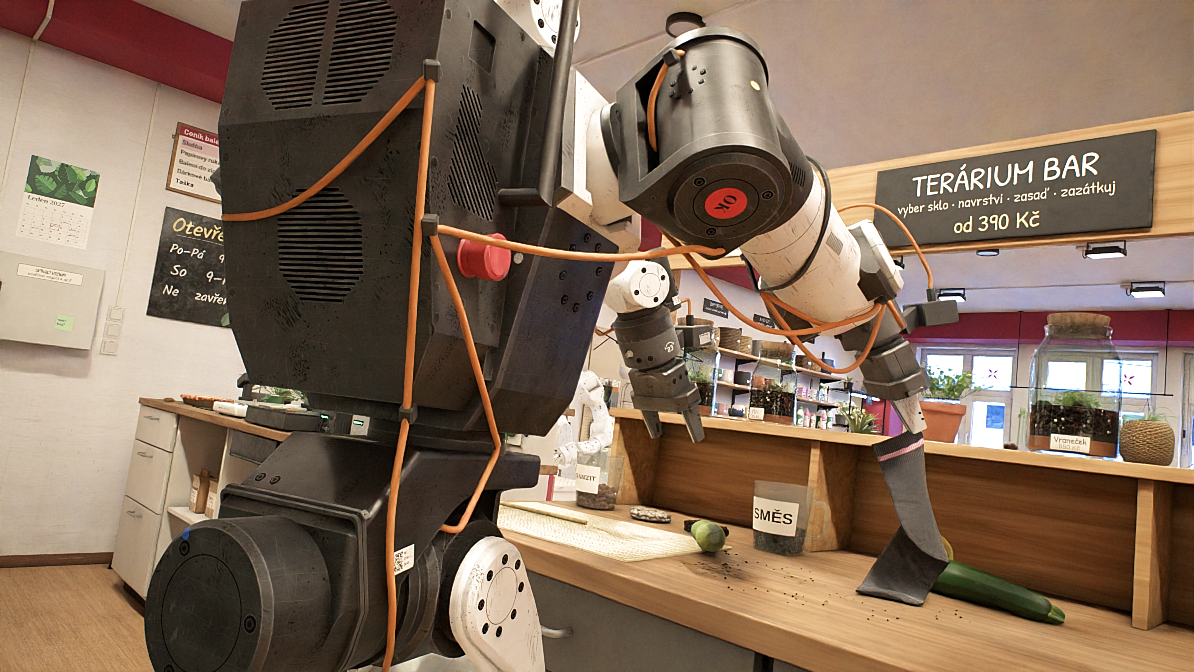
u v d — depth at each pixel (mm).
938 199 1408
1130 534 1167
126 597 3560
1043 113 3848
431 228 475
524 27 681
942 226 1394
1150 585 1027
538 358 604
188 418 3359
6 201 3789
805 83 3834
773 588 1000
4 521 3794
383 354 516
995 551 1295
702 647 900
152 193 4237
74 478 3996
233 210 567
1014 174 1320
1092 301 7860
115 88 4110
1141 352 8377
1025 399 9008
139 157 4192
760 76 583
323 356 541
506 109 556
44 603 3337
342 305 528
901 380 987
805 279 683
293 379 557
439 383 529
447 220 502
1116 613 1122
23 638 2907
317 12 537
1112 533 1183
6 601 3303
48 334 3802
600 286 663
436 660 703
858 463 1492
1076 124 3925
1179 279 6626
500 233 558
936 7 3051
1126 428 1105
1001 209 1326
